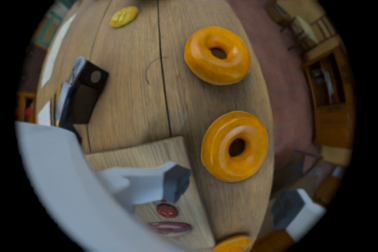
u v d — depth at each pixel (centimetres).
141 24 17.6
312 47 64.8
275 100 91.0
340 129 34.1
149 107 16.2
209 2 17.7
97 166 13.9
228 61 12.9
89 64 11.3
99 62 17.2
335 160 41.4
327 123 56.2
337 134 38.3
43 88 18.0
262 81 16.1
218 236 13.8
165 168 5.3
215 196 14.9
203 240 12.2
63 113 9.9
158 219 13.0
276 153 86.9
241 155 13.7
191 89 16.2
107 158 14.0
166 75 16.5
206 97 16.1
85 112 14.5
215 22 17.1
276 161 86.2
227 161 12.1
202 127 15.8
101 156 14.0
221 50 16.6
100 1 20.0
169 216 12.7
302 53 88.6
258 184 14.8
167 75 16.5
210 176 15.2
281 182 68.7
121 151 14.1
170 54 16.7
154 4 18.1
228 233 13.8
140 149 14.0
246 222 13.9
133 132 16.0
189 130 15.8
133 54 17.0
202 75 13.7
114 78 16.8
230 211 14.5
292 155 85.6
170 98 16.2
